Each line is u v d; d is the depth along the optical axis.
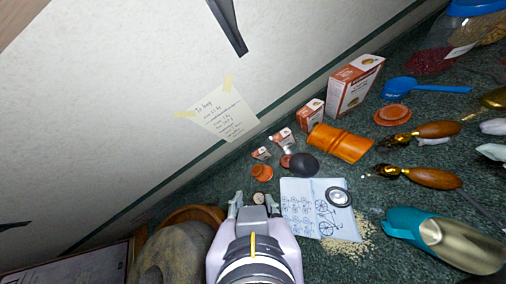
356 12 0.294
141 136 0.283
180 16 0.175
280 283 0.076
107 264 0.503
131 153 0.305
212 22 0.195
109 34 0.159
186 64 0.220
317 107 0.351
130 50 0.178
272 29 0.240
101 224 0.479
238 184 0.499
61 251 0.494
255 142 0.518
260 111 0.404
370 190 0.329
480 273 0.169
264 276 0.078
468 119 0.314
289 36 0.265
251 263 0.085
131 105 0.229
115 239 0.642
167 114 0.272
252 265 0.084
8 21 0.108
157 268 0.346
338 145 0.331
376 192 0.322
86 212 0.390
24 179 0.241
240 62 0.259
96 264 0.484
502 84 0.317
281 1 0.214
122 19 0.155
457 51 0.323
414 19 0.408
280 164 0.429
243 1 0.193
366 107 0.430
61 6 0.132
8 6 0.097
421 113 0.359
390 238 0.279
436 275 0.236
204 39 0.206
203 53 0.219
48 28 0.138
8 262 0.400
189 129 0.329
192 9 0.175
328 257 0.305
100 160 0.282
